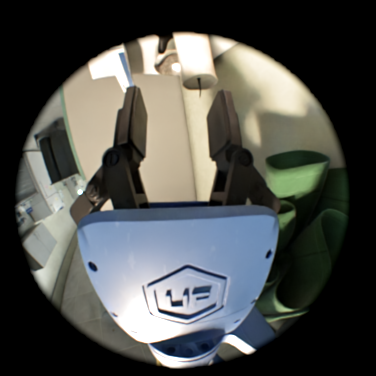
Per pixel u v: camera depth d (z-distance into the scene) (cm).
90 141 28.1
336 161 9.3
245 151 5.4
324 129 9.2
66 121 21.9
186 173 50.5
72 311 104.5
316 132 10.7
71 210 5.3
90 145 28.6
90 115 24.9
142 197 6.4
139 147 5.8
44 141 92.3
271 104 15.3
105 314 114.7
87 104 22.8
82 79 18.0
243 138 24.9
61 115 83.7
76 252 243.6
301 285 10.2
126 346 76.2
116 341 80.1
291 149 16.1
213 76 8.3
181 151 45.5
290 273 13.9
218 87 23.0
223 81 20.8
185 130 42.8
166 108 35.8
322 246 8.1
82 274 181.9
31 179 111.6
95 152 30.2
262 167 23.6
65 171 121.3
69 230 262.4
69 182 319.9
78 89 19.0
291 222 12.9
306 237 11.4
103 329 92.2
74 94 19.1
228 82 19.9
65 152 113.9
